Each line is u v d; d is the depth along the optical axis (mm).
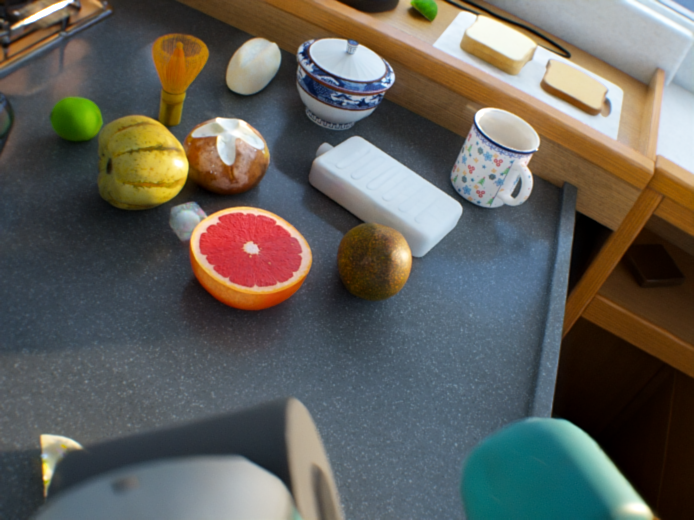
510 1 1228
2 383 534
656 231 1303
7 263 616
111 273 646
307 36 988
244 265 642
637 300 1146
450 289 763
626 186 926
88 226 677
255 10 995
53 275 624
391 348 682
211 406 582
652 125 997
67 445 493
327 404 617
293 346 651
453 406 654
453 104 962
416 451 609
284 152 845
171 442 60
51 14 908
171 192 678
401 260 670
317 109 871
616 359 2250
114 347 592
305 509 55
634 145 1021
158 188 665
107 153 670
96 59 873
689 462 1742
